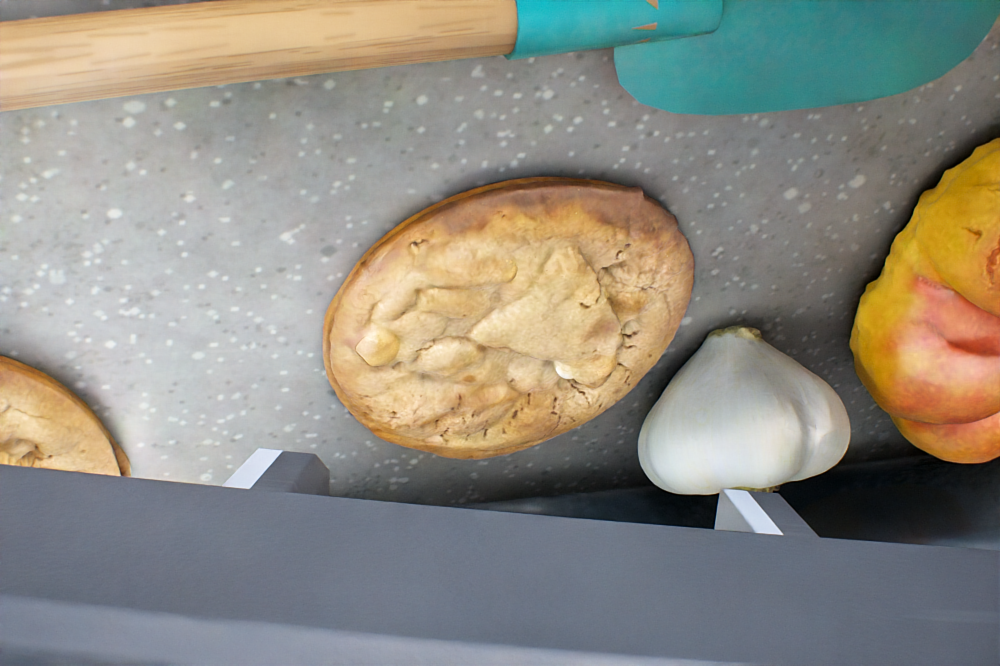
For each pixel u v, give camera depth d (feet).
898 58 0.801
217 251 0.790
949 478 1.152
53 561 0.255
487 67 0.751
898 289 0.949
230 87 0.707
